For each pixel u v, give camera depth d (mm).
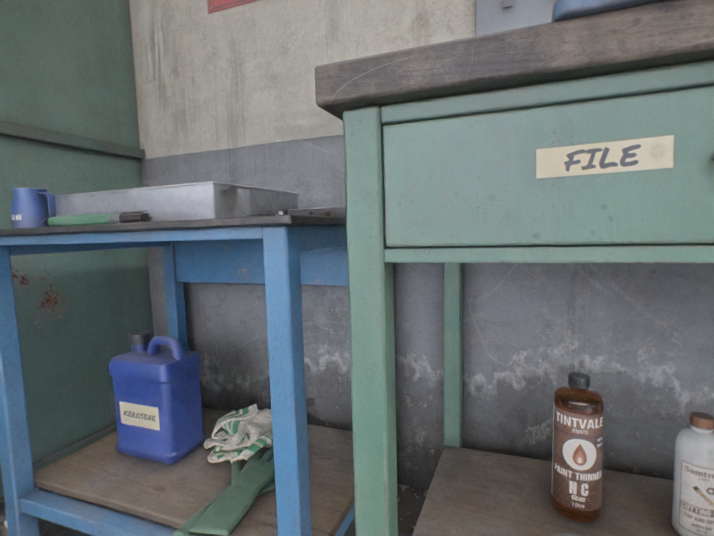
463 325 1067
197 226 618
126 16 1342
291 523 635
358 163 434
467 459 961
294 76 1167
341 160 1142
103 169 1273
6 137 1033
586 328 965
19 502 896
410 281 1106
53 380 1142
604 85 352
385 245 444
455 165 401
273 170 1221
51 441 1139
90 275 1239
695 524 684
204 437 1059
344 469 936
